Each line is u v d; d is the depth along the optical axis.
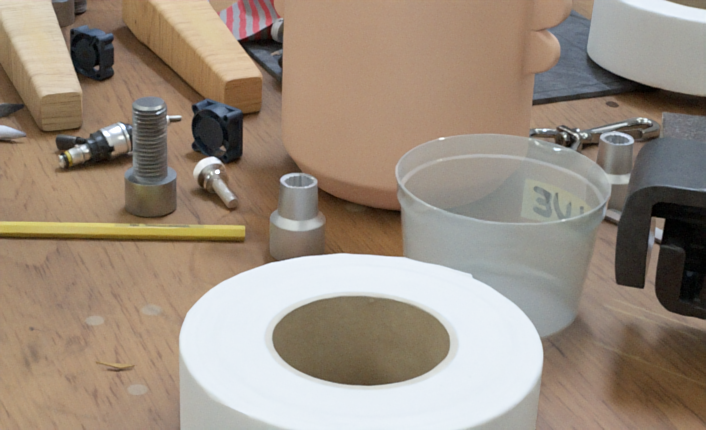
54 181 0.921
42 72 0.996
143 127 0.865
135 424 0.692
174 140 0.984
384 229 0.882
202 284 0.814
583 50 1.159
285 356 0.692
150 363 0.740
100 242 0.852
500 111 0.877
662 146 0.759
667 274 0.735
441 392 0.628
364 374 0.719
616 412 0.718
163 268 0.828
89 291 0.801
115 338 0.760
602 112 1.059
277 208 0.900
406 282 0.712
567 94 1.075
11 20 1.061
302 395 0.622
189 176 0.935
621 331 0.787
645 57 1.068
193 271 0.826
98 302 0.791
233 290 0.698
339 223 0.886
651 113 1.062
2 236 0.853
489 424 0.614
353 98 0.861
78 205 0.893
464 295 0.702
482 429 0.612
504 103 0.877
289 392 0.624
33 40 1.036
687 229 0.747
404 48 0.840
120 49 1.131
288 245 0.833
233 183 0.929
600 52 1.105
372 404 0.618
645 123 1.029
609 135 0.914
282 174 0.944
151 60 1.113
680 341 0.780
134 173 0.883
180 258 0.839
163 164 0.881
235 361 0.644
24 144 0.968
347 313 0.704
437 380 0.636
